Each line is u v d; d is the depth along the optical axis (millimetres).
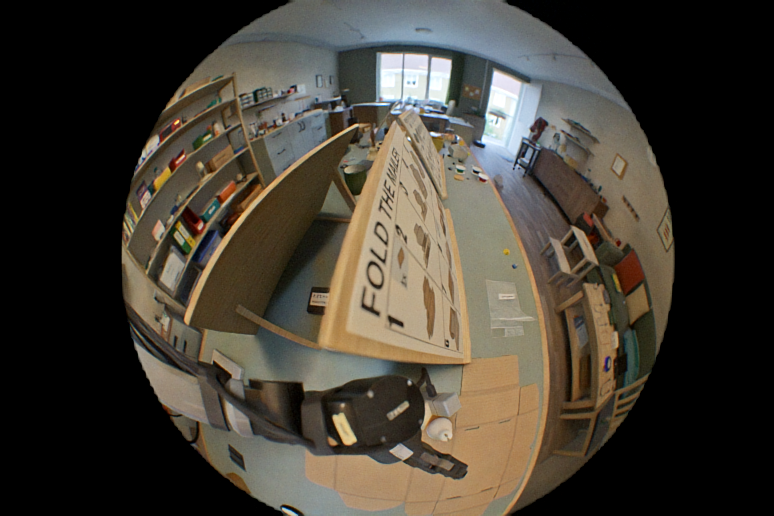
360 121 2745
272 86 1125
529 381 248
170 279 446
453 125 2022
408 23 811
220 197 1022
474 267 430
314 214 465
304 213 344
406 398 102
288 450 143
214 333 266
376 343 91
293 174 176
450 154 902
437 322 189
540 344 298
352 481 119
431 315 177
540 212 1906
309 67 1533
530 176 2718
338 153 318
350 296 84
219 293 104
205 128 534
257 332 301
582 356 661
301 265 418
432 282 208
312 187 294
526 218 1771
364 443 64
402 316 123
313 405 78
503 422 199
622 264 676
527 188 2308
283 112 1615
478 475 115
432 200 369
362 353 79
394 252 139
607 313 569
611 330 480
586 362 556
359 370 284
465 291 389
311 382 258
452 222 516
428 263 212
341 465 146
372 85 2913
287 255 369
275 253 265
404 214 183
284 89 1388
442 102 3231
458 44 1447
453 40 1293
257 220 144
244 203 1353
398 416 88
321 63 1736
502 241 490
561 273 1066
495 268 429
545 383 234
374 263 110
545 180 2210
